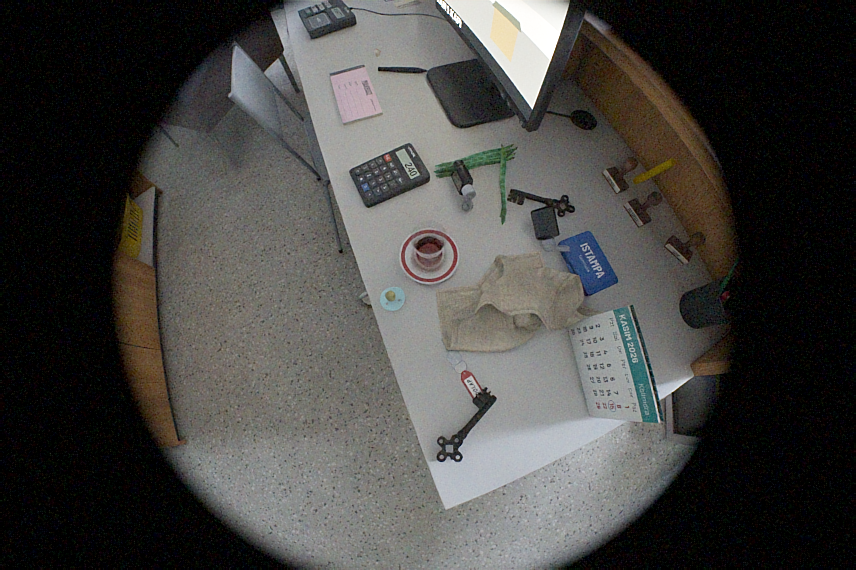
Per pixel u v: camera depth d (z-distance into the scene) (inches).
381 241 20.63
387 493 40.62
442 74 25.08
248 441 42.87
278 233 53.91
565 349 18.14
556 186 21.81
